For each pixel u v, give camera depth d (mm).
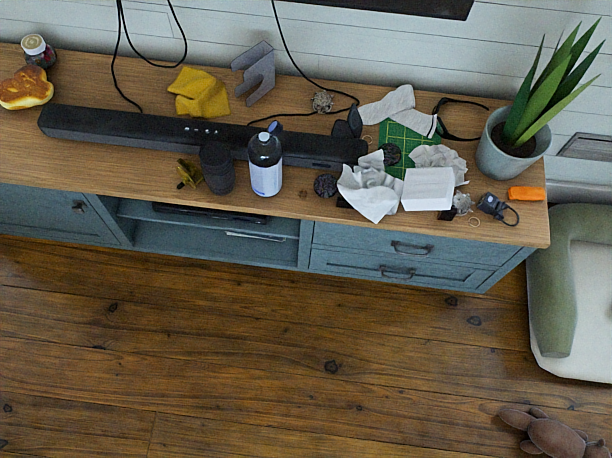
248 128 1412
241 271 1925
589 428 1732
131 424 1701
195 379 1764
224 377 1769
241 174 1429
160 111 1507
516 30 1344
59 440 1676
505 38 1372
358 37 1432
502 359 1818
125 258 1935
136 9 1438
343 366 1794
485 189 1429
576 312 1725
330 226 1476
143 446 1675
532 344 1806
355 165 1387
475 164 1461
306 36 1452
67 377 1756
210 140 1278
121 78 1552
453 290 1916
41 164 1426
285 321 1857
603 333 1790
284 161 1413
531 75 1106
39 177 1409
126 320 1840
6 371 1759
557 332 1698
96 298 1870
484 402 1757
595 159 1789
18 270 1905
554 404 1760
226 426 1706
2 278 1891
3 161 1427
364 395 1757
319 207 1394
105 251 1949
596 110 1582
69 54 1583
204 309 1864
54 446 1669
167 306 1869
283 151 1388
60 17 1501
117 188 1402
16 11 1501
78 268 1914
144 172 1424
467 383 1781
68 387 1743
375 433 1709
